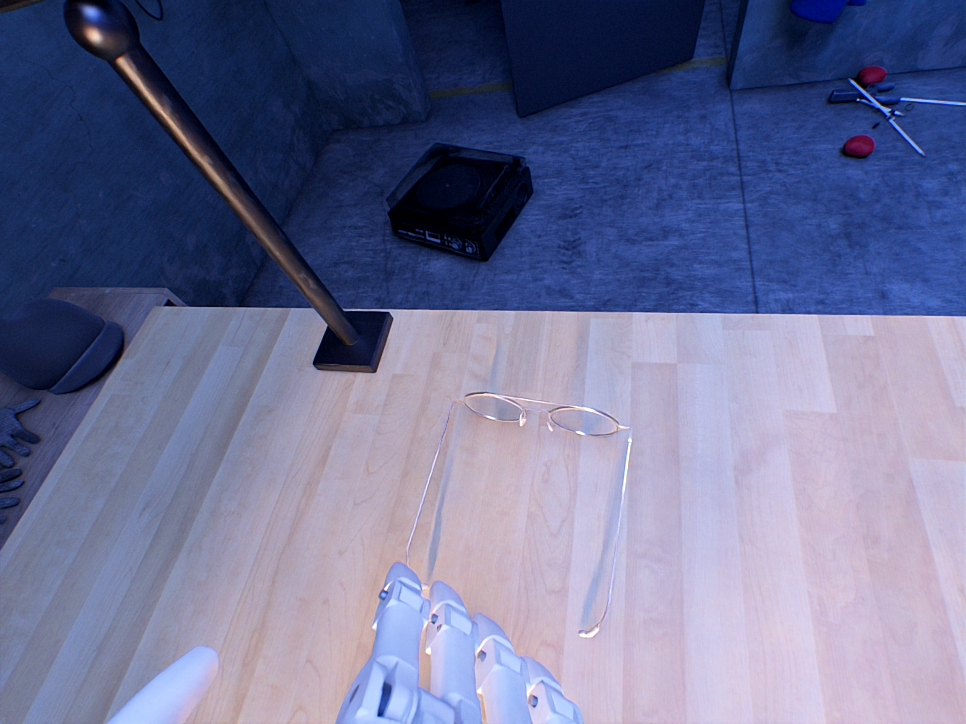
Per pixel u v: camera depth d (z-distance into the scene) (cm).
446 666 14.1
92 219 115.3
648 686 27.0
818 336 35.4
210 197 147.6
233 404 44.1
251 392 44.4
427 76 211.4
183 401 45.7
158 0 123.3
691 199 141.4
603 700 27.1
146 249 128.6
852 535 28.6
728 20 183.8
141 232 127.1
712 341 37.0
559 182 157.6
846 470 30.4
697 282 126.2
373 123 198.7
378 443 38.7
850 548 28.3
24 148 101.8
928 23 137.5
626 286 130.4
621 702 26.9
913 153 132.5
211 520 38.4
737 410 33.9
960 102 138.2
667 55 172.6
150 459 42.9
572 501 33.1
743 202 136.6
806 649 26.3
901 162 131.8
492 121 183.4
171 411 45.3
